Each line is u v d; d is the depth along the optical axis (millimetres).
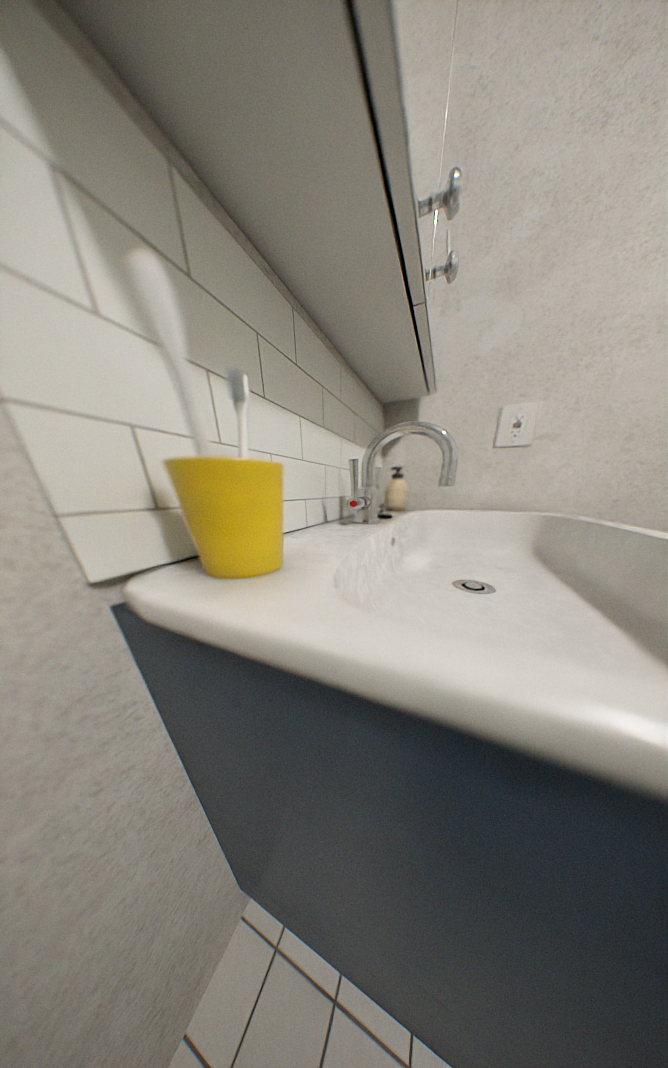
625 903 86
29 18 110
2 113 107
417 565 534
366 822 140
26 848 155
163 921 264
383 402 669
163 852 250
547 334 540
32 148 115
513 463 647
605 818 77
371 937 214
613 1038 120
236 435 246
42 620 147
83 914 191
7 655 136
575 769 75
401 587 408
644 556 319
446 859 121
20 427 124
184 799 265
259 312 250
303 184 192
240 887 387
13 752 144
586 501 616
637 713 64
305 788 157
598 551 408
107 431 155
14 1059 166
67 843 175
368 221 219
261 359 261
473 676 78
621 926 91
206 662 147
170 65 138
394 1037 320
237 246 217
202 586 155
